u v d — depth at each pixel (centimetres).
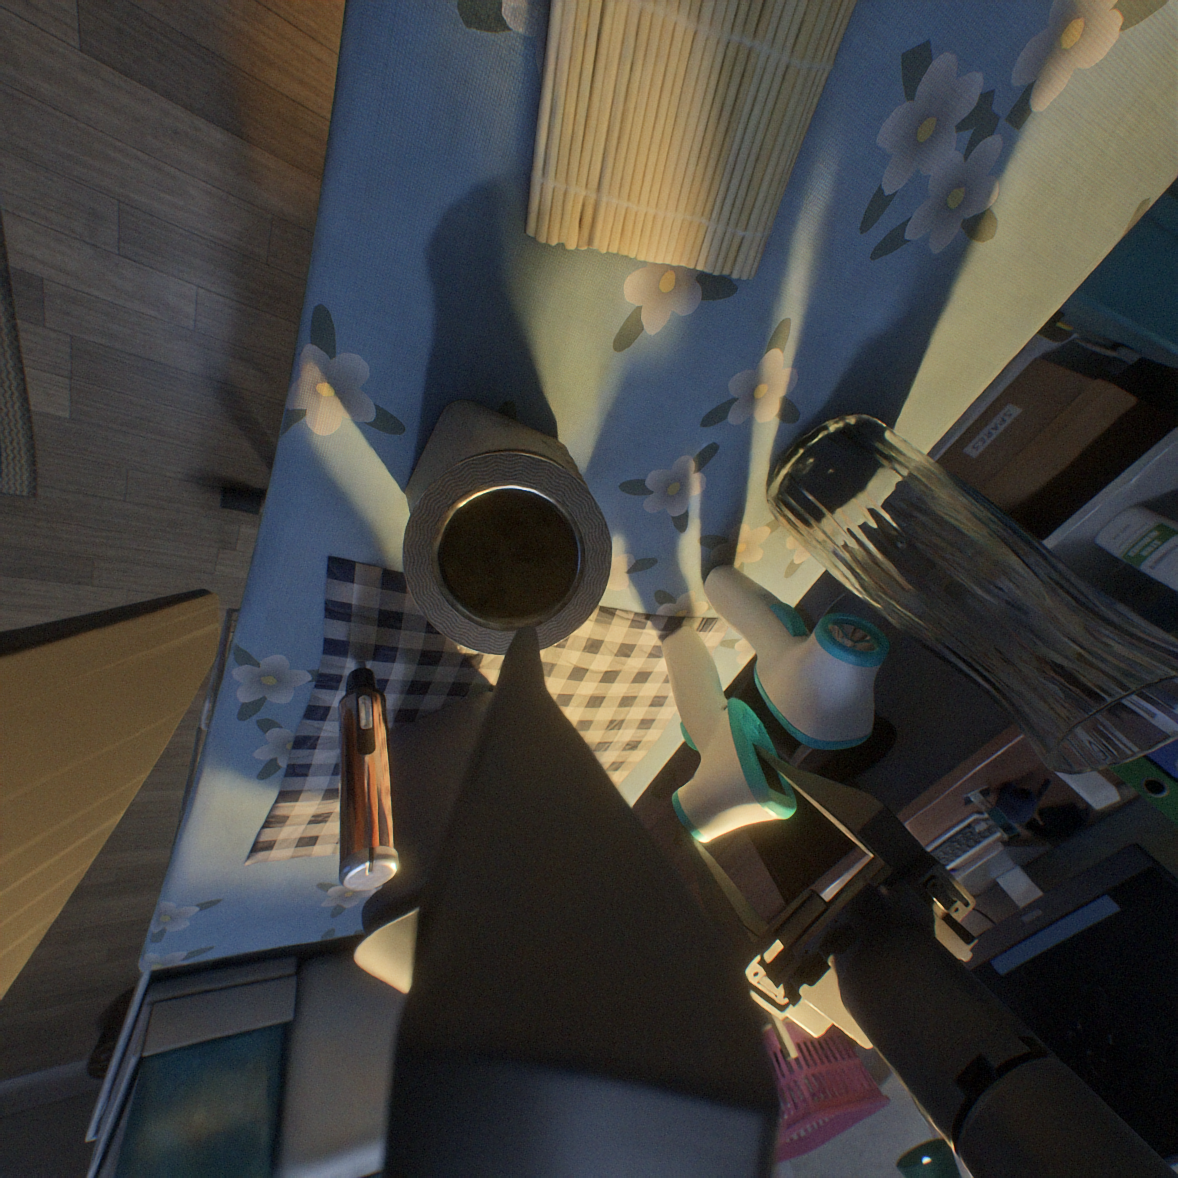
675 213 28.5
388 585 37.9
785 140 28.1
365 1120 60.4
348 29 23.8
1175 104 33.8
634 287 30.9
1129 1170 25.4
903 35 28.3
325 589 36.8
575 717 52.1
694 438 37.5
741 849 168.7
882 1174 194.2
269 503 33.4
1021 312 38.7
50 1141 232.1
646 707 54.1
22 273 99.1
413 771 42.6
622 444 36.3
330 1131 59.0
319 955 70.2
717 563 45.1
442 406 31.8
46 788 8.9
